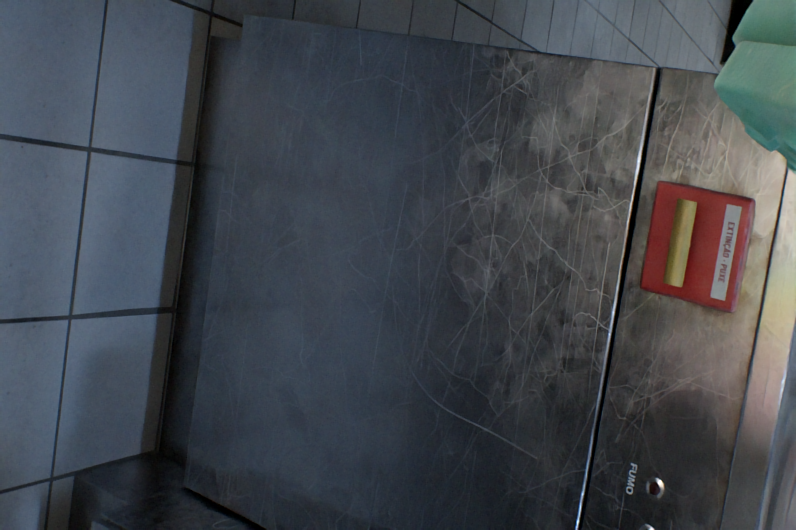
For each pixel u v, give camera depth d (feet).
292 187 4.193
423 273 3.822
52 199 4.067
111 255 4.435
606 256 3.401
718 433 3.216
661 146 3.323
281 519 4.227
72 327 4.299
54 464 4.352
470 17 7.449
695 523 3.259
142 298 4.677
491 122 3.654
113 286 4.483
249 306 4.330
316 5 5.559
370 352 3.963
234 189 4.381
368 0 6.058
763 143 0.212
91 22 4.088
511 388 3.607
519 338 3.589
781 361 3.059
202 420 4.492
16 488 4.175
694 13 14.470
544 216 3.533
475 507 3.692
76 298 4.288
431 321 3.801
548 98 3.524
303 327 4.158
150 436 4.914
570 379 3.476
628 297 3.388
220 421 4.428
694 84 3.261
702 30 15.207
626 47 11.494
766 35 0.183
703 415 3.244
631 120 3.351
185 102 4.703
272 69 4.256
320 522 4.107
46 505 4.346
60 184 4.092
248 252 4.334
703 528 3.244
